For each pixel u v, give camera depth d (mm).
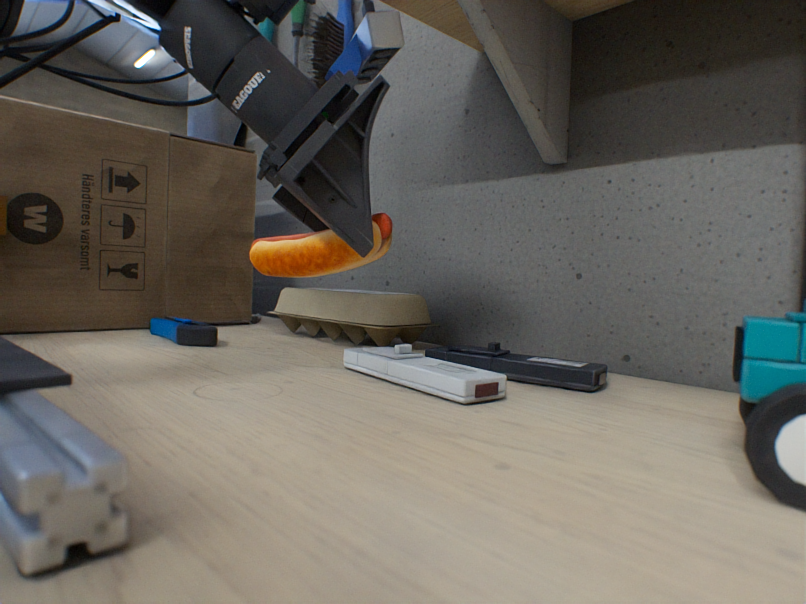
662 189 518
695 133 495
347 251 393
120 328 747
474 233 694
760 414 223
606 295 561
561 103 577
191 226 813
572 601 150
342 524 193
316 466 251
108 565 158
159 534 179
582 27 579
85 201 703
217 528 186
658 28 519
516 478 245
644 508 216
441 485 234
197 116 1220
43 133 663
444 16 587
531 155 629
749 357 247
